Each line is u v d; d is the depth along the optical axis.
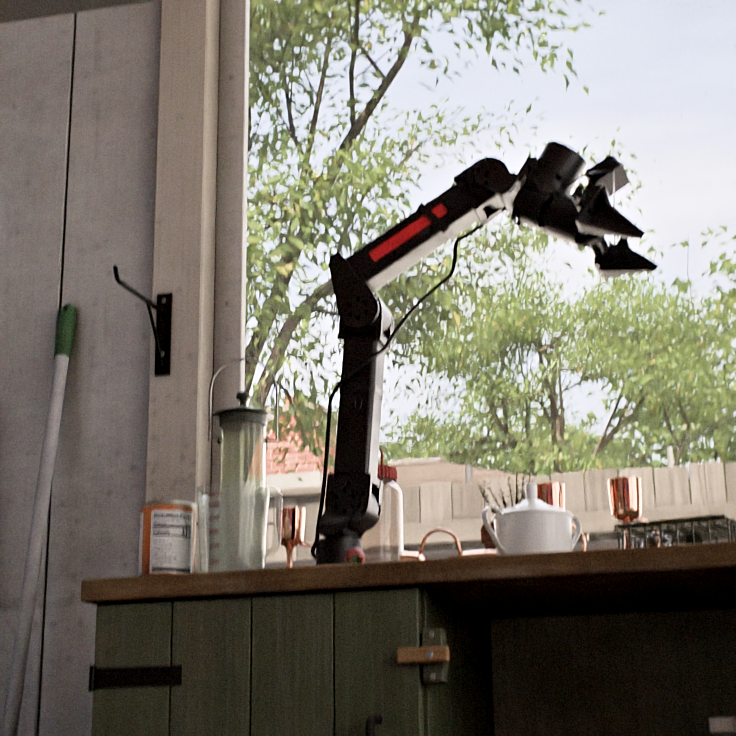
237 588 1.697
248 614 1.694
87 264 2.404
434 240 1.929
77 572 2.250
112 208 2.420
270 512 2.251
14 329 2.413
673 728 1.877
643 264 1.843
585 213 1.785
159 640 1.719
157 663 1.712
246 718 1.659
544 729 1.927
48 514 2.299
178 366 2.269
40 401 2.358
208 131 2.392
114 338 2.348
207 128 2.389
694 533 1.751
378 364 1.901
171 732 1.682
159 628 1.723
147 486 2.227
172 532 1.833
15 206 2.482
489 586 1.663
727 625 1.892
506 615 1.948
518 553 1.679
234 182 2.393
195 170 2.361
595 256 1.882
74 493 2.291
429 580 1.628
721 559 1.537
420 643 1.629
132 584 1.739
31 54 2.564
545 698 1.938
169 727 1.689
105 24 2.533
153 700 1.700
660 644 1.911
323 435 10.651
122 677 1.719
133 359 2.326
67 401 2.342
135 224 2.397
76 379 2.348
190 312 2.289
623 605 1.854
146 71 2.477
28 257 2.444
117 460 2.284
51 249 2.435
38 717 2.209
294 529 1.991
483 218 1.940
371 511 1.846
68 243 2.428
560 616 1.962
